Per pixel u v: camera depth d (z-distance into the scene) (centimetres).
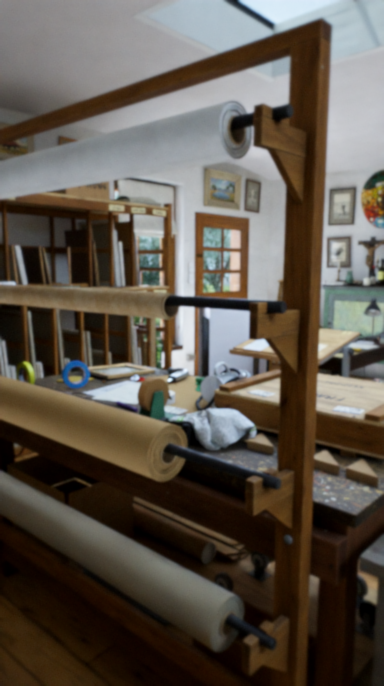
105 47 318.7
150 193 580.6
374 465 142.6
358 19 322.4
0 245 391.9
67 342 443.8
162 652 157.4
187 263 628.0
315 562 120.0
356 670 153.4
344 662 125.1
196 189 626.6
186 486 146.1
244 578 197.9
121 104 143.6
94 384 239.0
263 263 746.7
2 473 190.3
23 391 163.5
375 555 112.6
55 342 402.9
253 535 131.6
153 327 482.7
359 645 163.4
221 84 381.1
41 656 191.2
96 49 321.7
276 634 117.1
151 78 132.2
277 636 117.6
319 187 106.5
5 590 229.8
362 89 390.8
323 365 429.9
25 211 457.3
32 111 450.4
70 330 434.3
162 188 593.4
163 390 177.0
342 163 637.9
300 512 115.9
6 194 160.4
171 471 128.4
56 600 223.0
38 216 474.6
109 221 458.1
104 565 139.5
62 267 498.8
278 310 99.9
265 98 412.5
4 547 226.0
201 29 310.4
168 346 497.2
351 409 154.5
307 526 117.9
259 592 189.5
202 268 649.3
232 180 668.5
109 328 484.4
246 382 181.7
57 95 408.3
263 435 159.7
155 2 264.3
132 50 322.9
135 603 184.5
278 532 120.6
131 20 283.9
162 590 125.8
